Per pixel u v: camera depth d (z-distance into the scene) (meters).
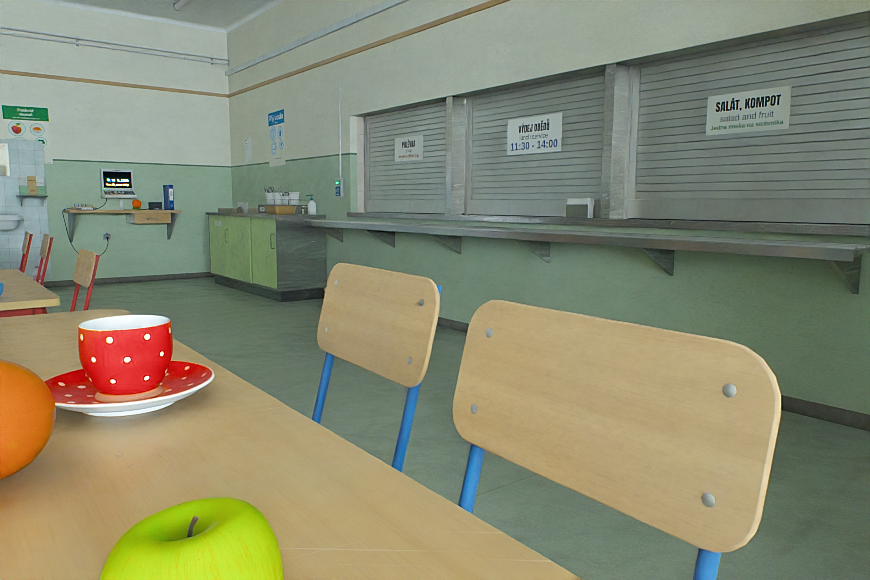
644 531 1.900
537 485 2.207
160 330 0.603
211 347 4.279
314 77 6.398
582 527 1.921
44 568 0.340
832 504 2.080
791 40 3.051
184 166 7.969
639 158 3.746
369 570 0.340
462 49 4.636
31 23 6.859
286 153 7.019
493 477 2.269
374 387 3.371
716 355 0.538
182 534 0.270
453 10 4.682
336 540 0.370
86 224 7.378
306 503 0.415
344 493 0.430
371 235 5.782
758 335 3.107
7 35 6.743
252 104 7.642
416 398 0.985
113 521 0.390
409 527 0.385
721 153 3.358
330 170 6.282
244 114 7.853
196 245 8.160
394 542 0.368
